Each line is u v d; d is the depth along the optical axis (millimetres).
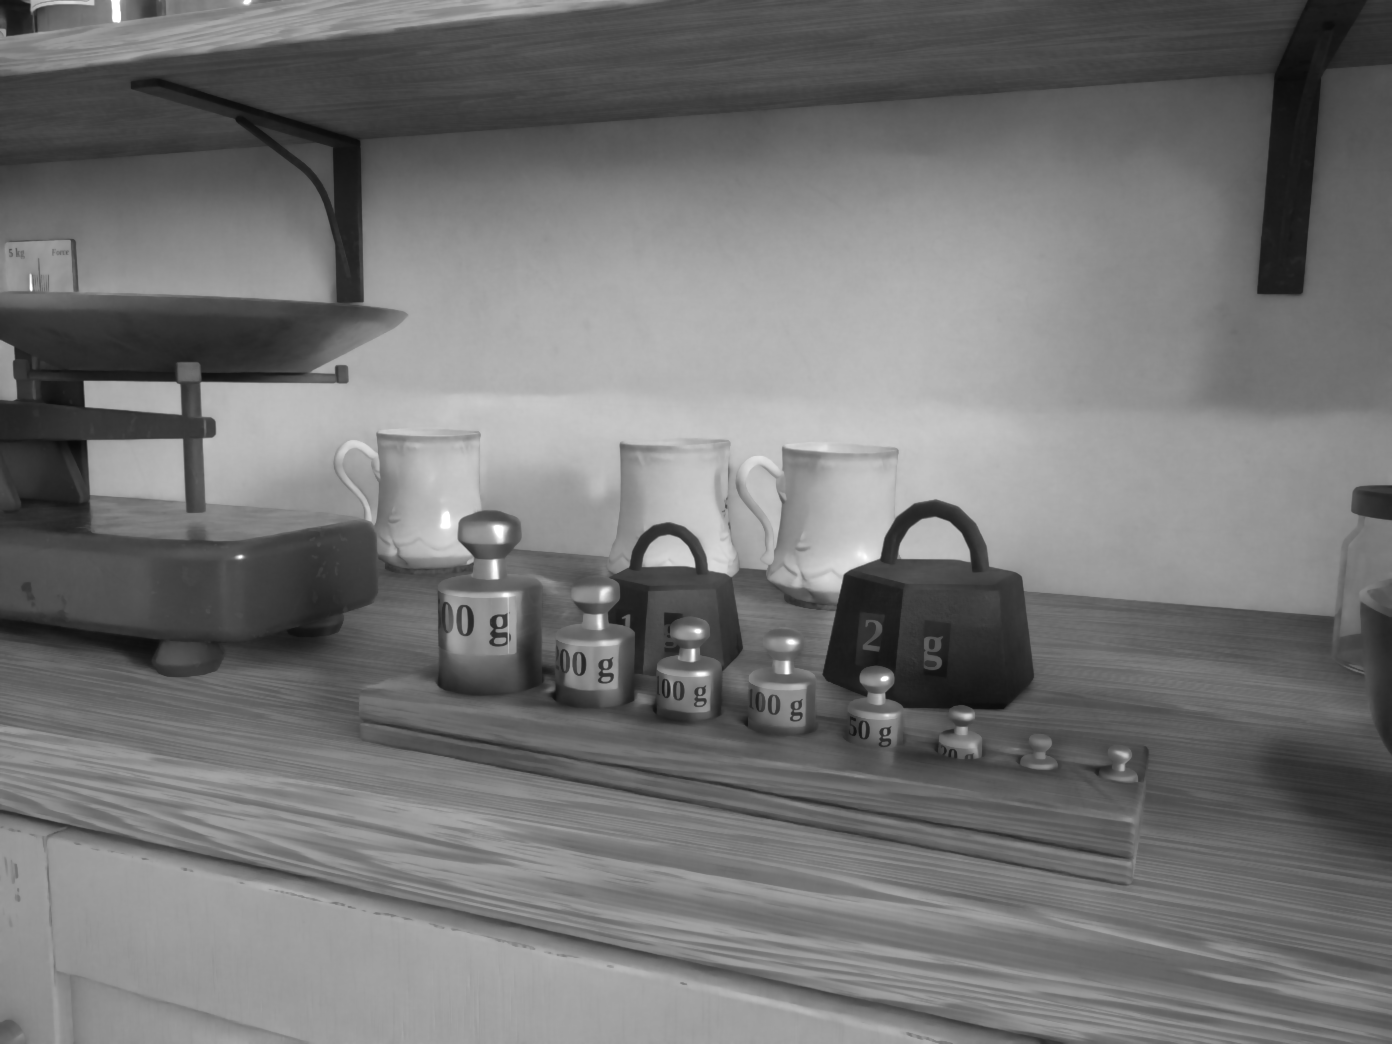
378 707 412
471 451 766
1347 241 650
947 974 300
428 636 584
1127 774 335
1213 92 666
